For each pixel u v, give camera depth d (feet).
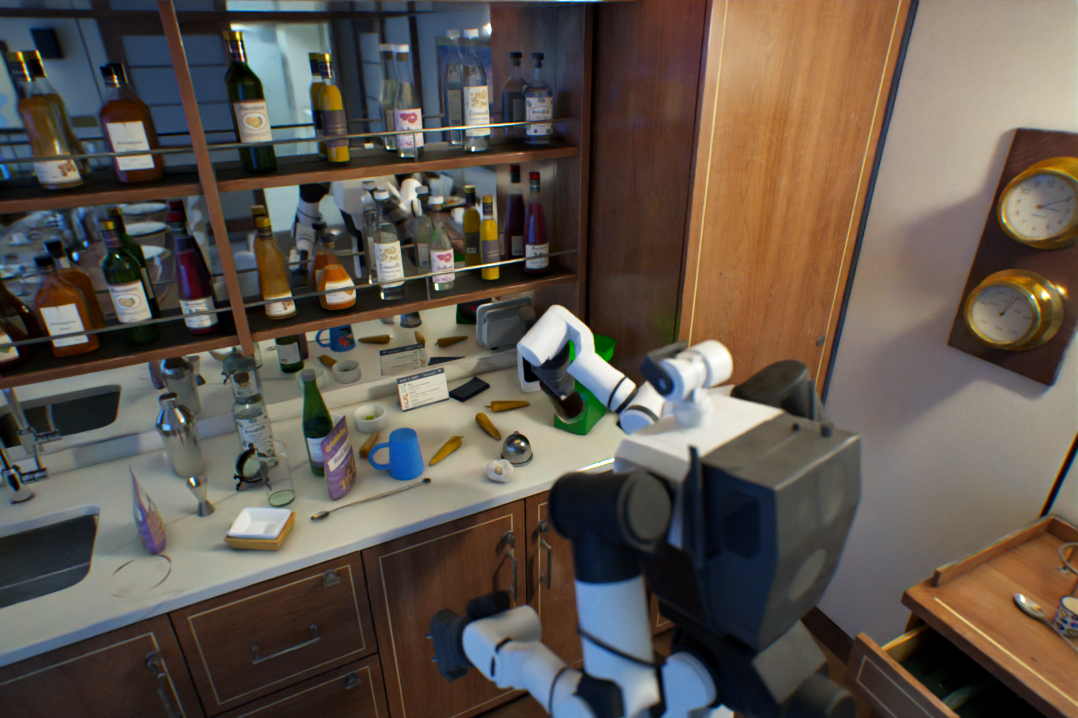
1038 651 3.991
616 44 5.324
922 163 5.232
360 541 4.759
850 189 5.589
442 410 6.335
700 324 5.463
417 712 5.924
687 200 4.952
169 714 4.555
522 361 6.462
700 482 2.714
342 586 4.941
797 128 5.047
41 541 5.108
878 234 5.717
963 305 5.128
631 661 2.648
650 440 3.110
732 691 3.309
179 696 4.702
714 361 3.119
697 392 3.136
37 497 5.234
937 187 5.164
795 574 2.833
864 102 5.243
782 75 4.775
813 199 5.442
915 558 6.077
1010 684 3.879
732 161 4.901
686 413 3.142
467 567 5.439
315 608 4.915
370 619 5.205
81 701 4.373
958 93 4.881
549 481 5.352
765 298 5.683
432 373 6.383
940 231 5.215
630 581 2.699
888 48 5.118
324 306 5.666
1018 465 5.055
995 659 3.940
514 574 5.526
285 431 6.039
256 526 4.776
